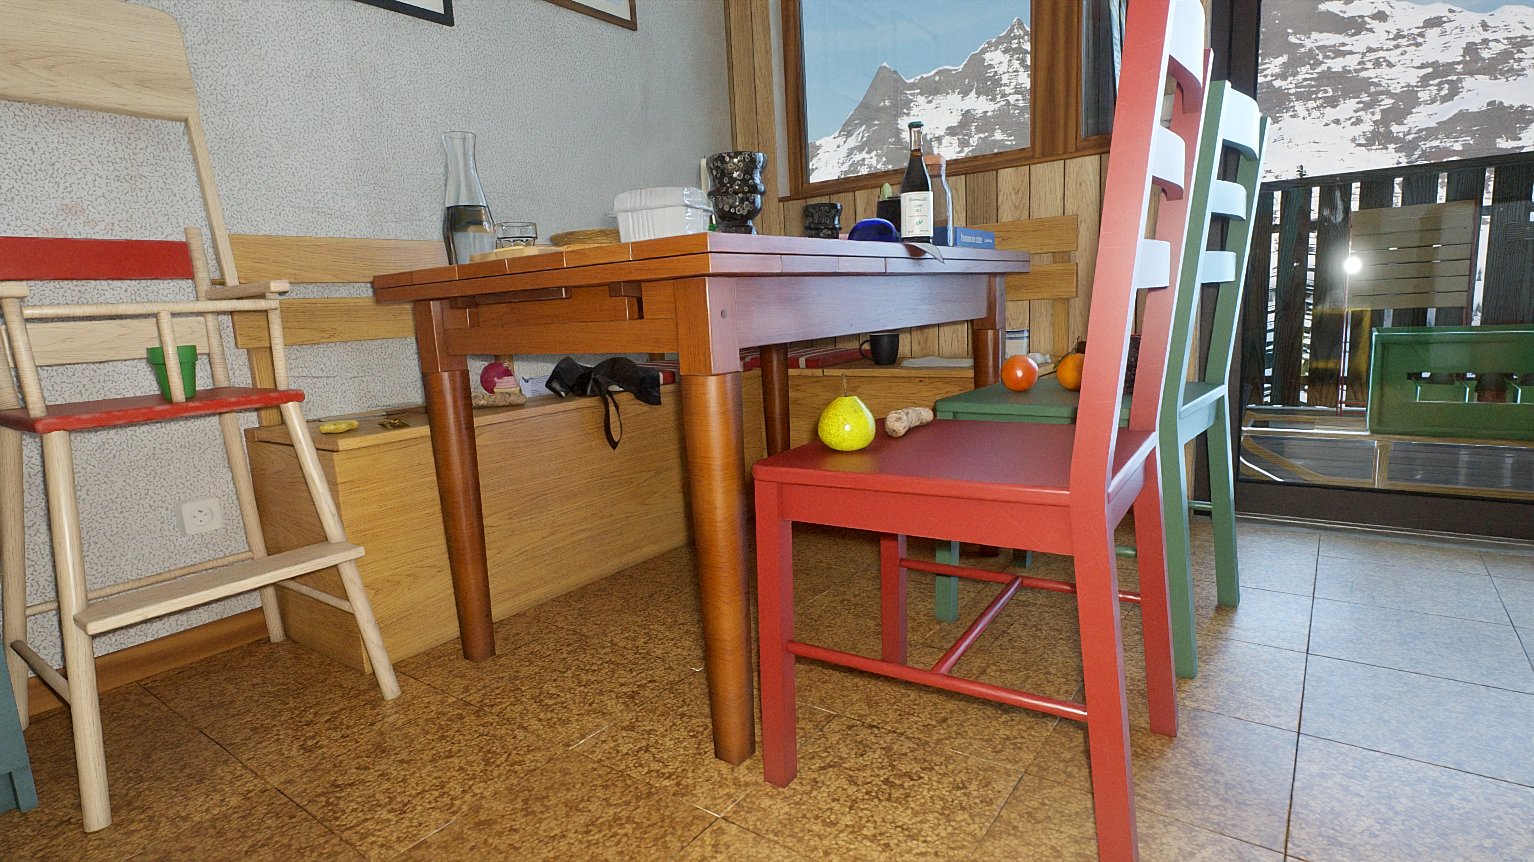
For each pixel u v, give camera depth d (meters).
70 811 1.111
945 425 1.229
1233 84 2.037
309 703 1.392
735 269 0.977
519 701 1.357
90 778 1.061
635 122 2.503
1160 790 1.024
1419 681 1.258
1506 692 1.212
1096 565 0.800
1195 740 1.131
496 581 1.712
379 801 1.094
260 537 1.597
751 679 1.140
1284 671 1.313
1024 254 1.842
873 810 1.016
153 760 1.233
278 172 1.682
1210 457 1.563
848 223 2.657
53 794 1.156
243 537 1.666
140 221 1.495
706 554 1.089
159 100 1.438
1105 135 2.217
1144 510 1.111
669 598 1.801
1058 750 1.125
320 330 1.720
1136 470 1.015
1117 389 0.761
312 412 1.764
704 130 2.769
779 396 2.274
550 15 2.220
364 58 1.813
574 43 2.293
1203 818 0.966
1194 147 1.005
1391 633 1.429
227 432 1.507
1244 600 1.611
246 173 1.633
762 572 1.035
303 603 1.612
